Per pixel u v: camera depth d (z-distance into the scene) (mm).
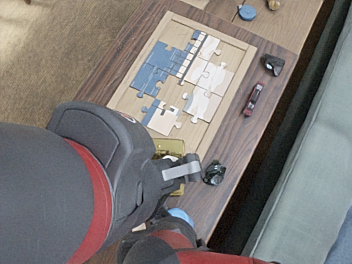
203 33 900
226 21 924
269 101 850
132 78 859
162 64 871
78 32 1906
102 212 197
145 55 879
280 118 1741
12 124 170
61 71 1829
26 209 134
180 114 835
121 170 214
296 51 988
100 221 195
